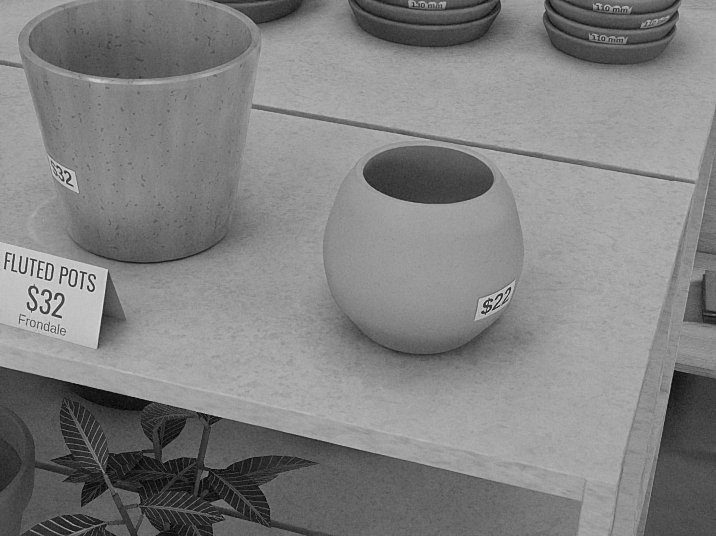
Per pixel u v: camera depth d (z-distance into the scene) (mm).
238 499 939
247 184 935
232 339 776
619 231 898
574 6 1120
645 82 1107
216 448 1331
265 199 918
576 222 906
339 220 743
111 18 876
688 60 1149
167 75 895
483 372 758
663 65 1138
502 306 752
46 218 885
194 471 995
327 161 968
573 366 766
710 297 2927
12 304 778
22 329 777
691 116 1055
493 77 1105
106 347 765
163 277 830
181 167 803
